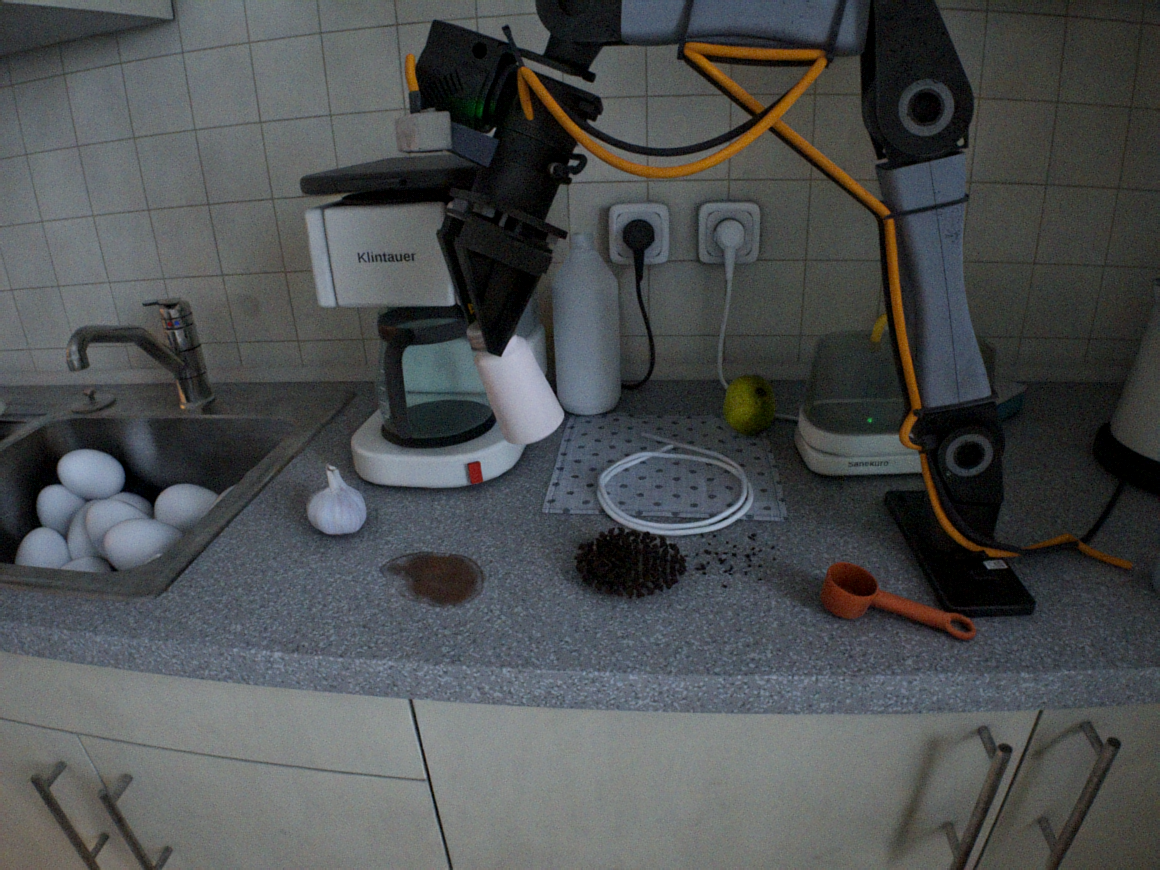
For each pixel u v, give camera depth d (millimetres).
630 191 953
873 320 994
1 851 825
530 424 599
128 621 567
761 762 586
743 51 465
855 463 742
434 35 510
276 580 621
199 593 604
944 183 479
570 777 614
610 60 886
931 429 556
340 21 890
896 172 483
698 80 887
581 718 581
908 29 434
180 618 571
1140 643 494
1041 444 808
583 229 979
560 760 606
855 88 871
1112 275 931
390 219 648
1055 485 719
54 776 682
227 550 667
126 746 670
